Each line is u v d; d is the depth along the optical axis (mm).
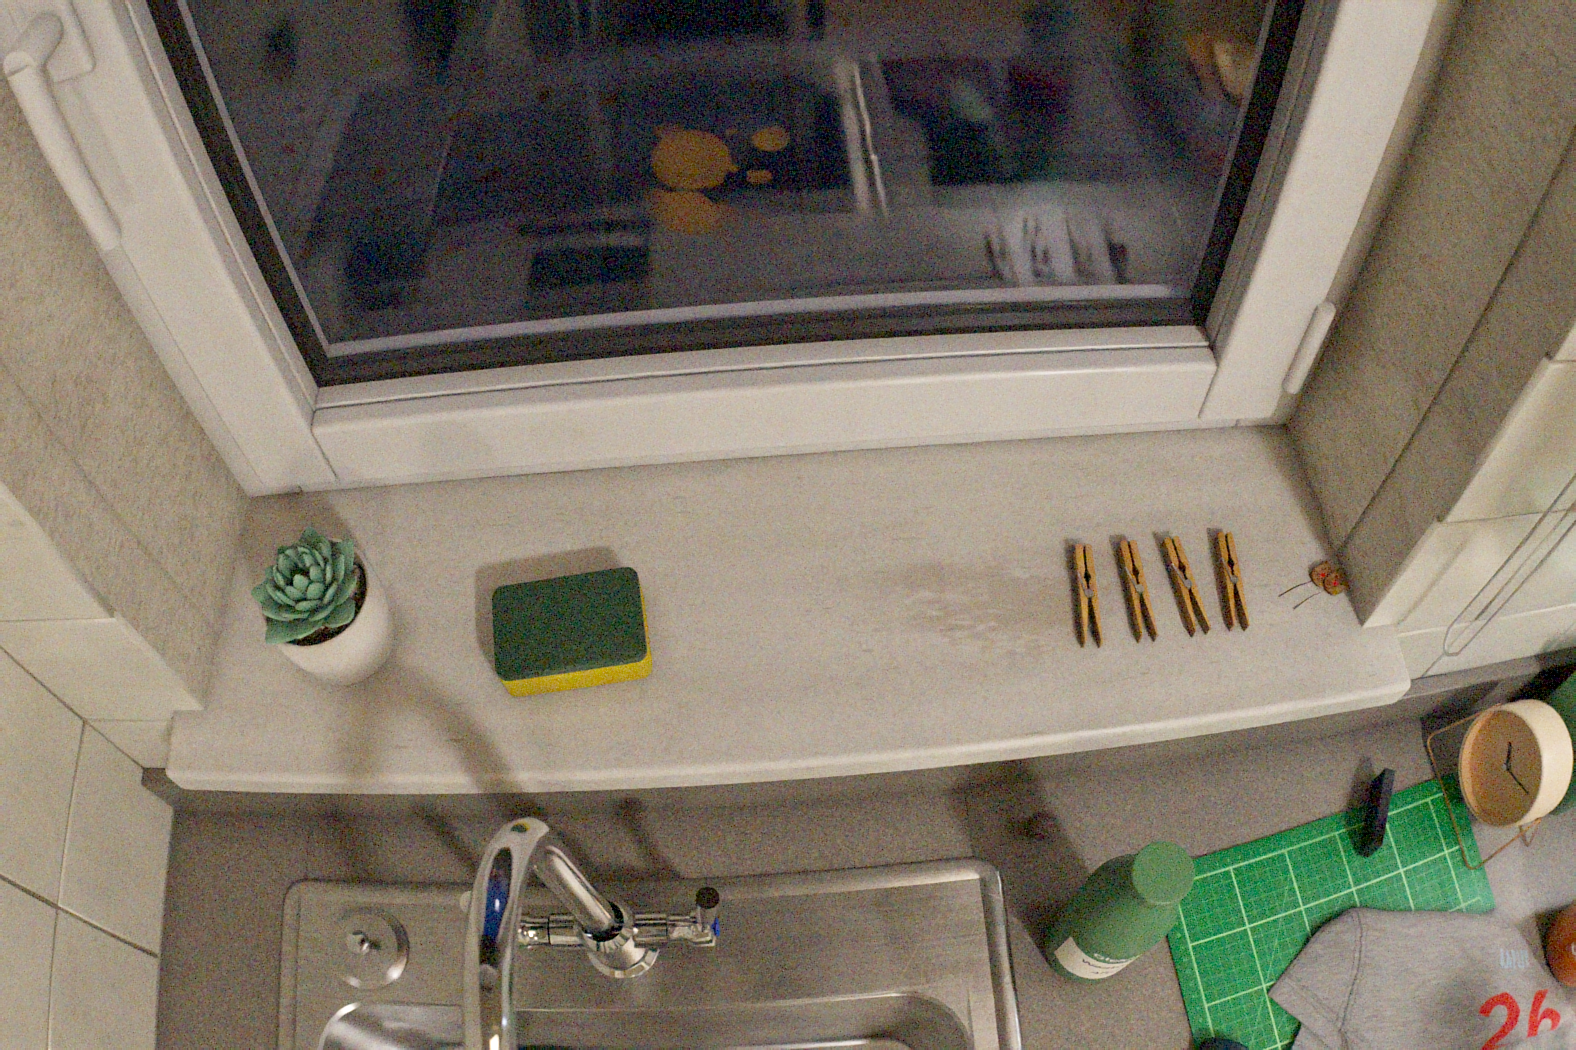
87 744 683
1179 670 673
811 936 750
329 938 740
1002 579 715
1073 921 653
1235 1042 668
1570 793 720
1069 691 669
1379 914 712
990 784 809
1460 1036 649
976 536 734
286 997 713
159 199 500
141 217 508
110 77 430
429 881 776
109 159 471
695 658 689
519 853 462
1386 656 669
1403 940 696
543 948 746
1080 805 800
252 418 658
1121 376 688
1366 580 675
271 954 736
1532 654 780
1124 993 715
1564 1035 628
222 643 698
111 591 563
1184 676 670
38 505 489
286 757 651
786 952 744
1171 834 783
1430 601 662
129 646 591
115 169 477
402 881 775
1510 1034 629
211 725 663
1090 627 693
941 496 752
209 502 699
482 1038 388
